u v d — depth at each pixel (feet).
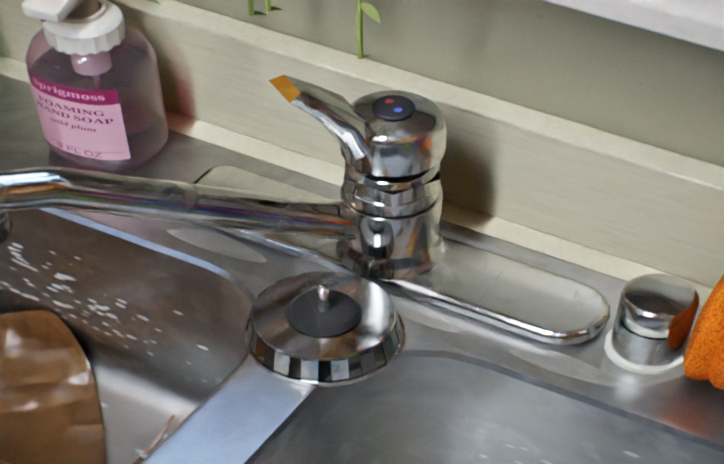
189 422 3.047
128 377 3.779
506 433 3.296
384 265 3.217
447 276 3.249
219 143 3.592
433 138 2.953
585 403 3.100
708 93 2.988
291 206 3.065
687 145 3.118
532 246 3.380
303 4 3.294
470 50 3.181
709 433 3.035
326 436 3.247
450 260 3.280
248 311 3.318
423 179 3.047
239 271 3.313
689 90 3.004
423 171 3.000
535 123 3.184
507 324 3.178
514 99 3.234
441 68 3.259
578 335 3.152
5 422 3.701
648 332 3.058
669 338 3.047
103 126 3.376
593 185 3.216
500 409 3.242
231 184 3.428
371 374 3.112
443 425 3.361
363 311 3.134
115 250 3.440
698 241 3.206
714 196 3.086
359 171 3.053
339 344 3.077
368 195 3.062
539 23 3.041
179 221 2.965
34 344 3.809
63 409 3.724
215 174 3.448
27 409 3.726
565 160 3.195
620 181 3.171
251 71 3.419
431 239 3.202
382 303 3.149
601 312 3.187
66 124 3.401
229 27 3.384
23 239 3.575
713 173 3.089
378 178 3.039
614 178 3.172
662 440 3.078
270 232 3.083
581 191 3.246
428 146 2.954
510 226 3.419
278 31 3.395
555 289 3.227
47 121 3.433
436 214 3.150
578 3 2.524
